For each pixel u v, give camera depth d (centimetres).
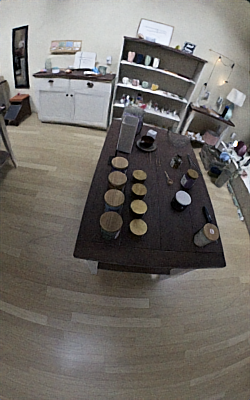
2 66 168.4
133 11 126.3
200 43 155.8
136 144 109.7
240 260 154.7
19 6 83.5
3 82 186.0
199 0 96.5
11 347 62.9
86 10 121.1
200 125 271.0
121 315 104.0
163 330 100.8
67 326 89.6
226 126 234.6
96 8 120.0
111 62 192.8
